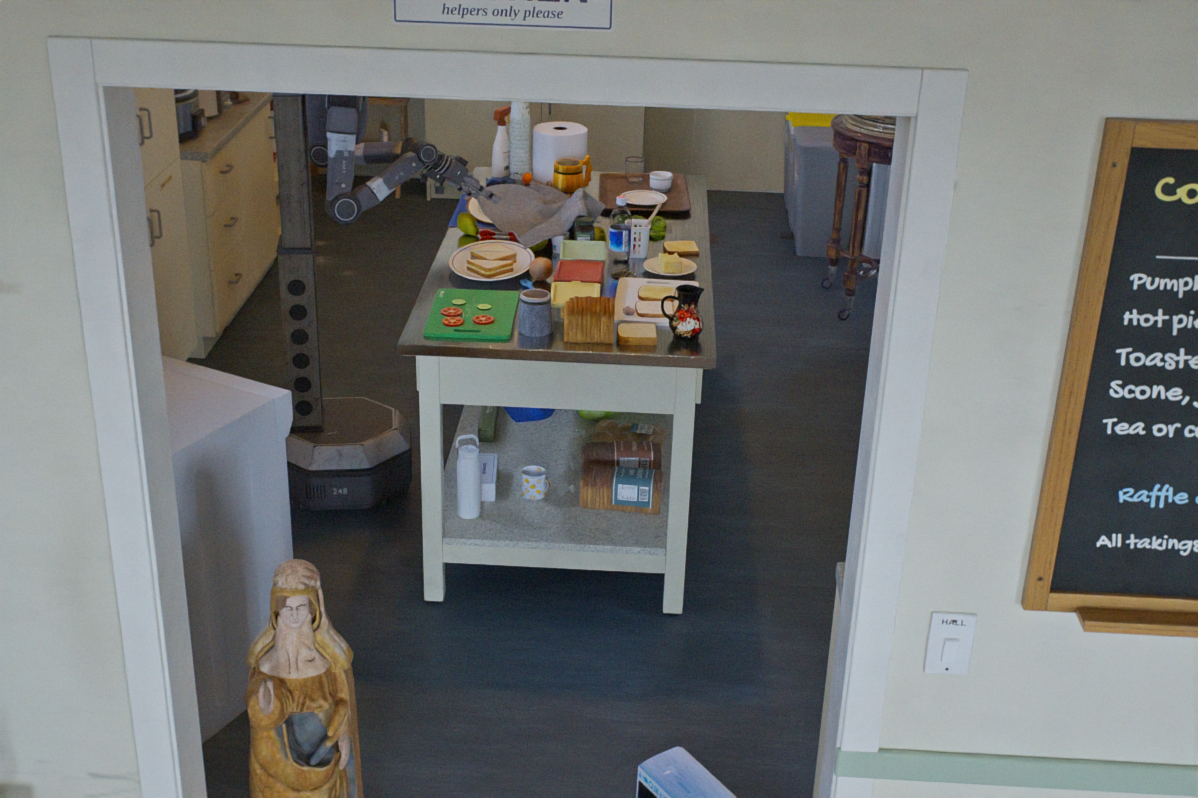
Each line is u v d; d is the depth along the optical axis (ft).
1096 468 7.339
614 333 14.191
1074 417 7.195
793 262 24.948
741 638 14.813
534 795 12.607
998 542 7.593
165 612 8.122
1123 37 6.505
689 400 14.102
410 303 22.822
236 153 20.975
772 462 18.296
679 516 14.635
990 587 7.706
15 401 7.570
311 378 16.589
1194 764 8.100
